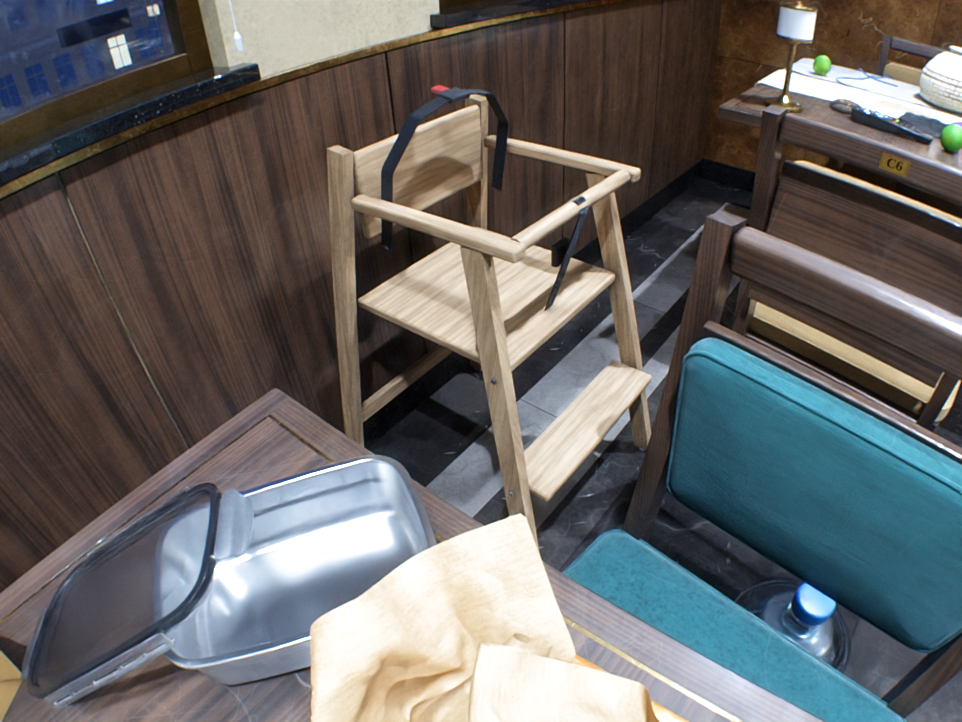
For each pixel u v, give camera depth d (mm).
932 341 389
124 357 872
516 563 310
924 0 1666
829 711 522
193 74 824
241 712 315
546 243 1805
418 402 1594
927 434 403
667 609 636
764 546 591
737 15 2170
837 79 1482
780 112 764
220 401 1069
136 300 854
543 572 309
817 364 1010
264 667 315
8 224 646
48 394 781
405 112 1149
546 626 295
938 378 773
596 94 1692
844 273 428
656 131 2128
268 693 325
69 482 857
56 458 825
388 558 396
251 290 1033
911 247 740
